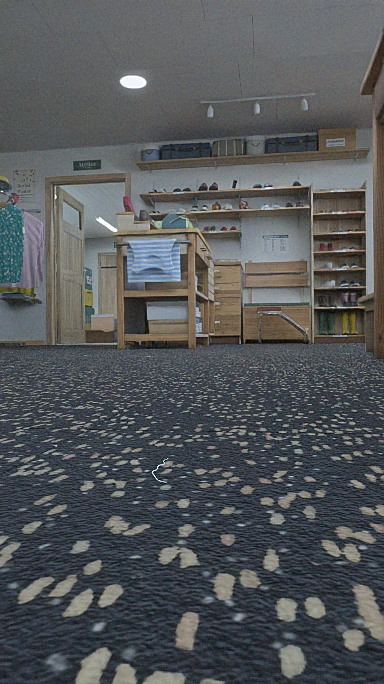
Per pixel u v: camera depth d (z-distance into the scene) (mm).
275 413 482
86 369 1208
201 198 6135
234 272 5713
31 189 6521
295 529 191
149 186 6309
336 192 5725
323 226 5994
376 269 1639
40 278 4644
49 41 4146
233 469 279
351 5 3730
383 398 591
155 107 5345
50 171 6486
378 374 964
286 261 6084
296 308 5672
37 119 5609
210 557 167
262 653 116
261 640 121
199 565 162
